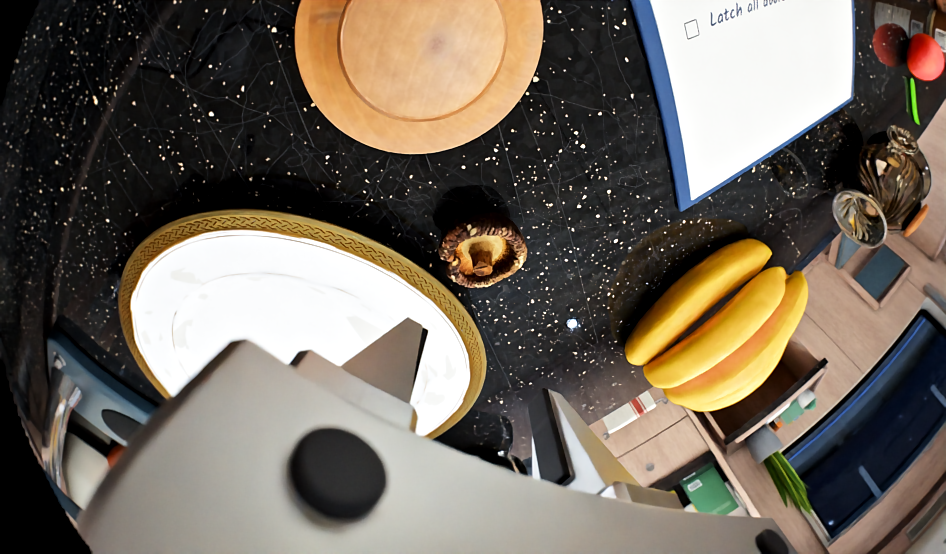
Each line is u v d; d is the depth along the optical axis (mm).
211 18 95
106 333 137
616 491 50
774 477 1126
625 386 364
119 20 69
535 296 239
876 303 1370
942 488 549
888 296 1344
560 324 264
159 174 117
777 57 186
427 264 198
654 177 215
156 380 152
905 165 213
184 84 103
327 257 155
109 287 126
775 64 189
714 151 212
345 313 189
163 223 129
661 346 269
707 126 200
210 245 129
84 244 106
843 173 287
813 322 1587
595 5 147
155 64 91
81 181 91
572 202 206
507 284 225
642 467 1139
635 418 1246
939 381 1895
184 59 98
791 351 1378
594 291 255
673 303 257
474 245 183
